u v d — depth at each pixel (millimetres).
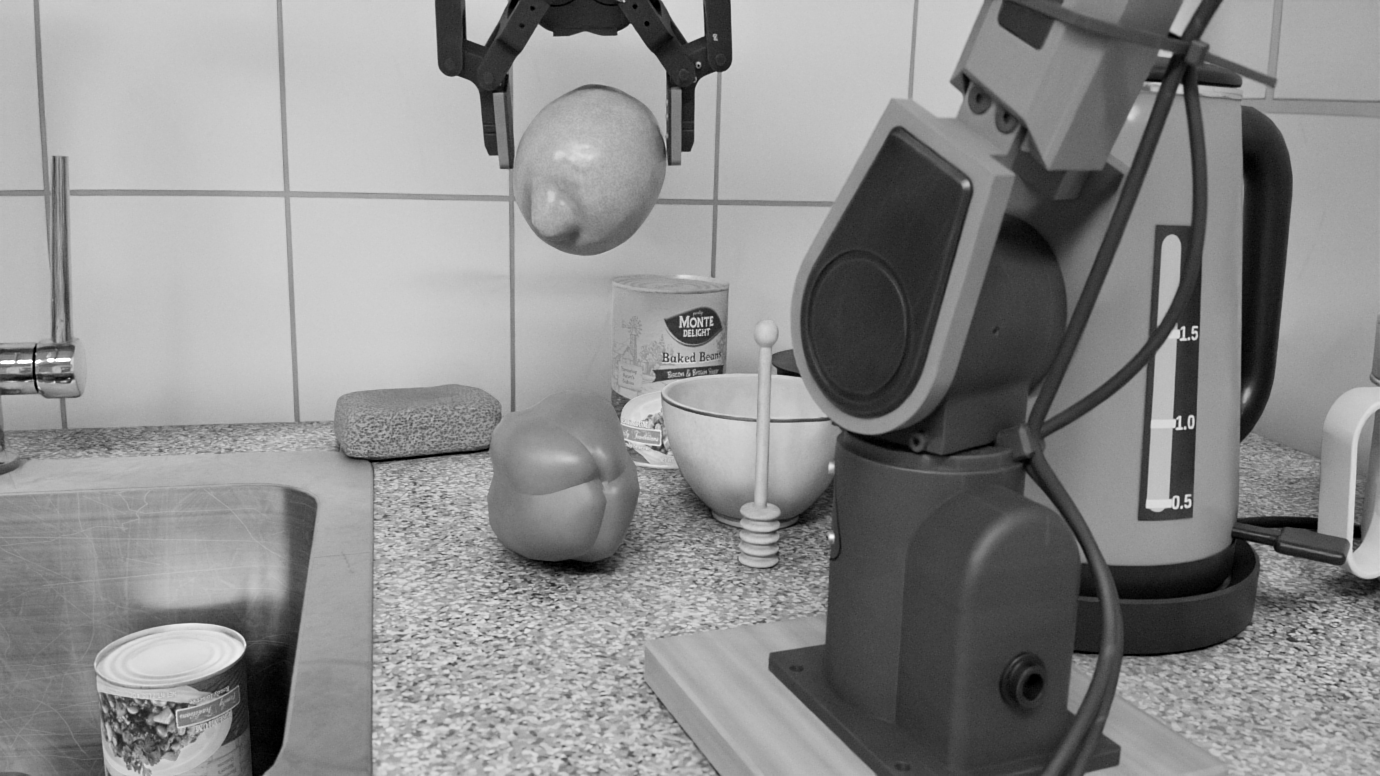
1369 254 781
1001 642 361
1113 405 499
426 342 842
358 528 619
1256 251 603
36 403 787
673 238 870
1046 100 333
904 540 381
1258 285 606
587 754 414
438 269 833
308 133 794
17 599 664
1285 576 603
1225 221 504
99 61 753
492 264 842
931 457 376
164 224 783
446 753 412
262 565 693
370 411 733
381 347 835
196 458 731
